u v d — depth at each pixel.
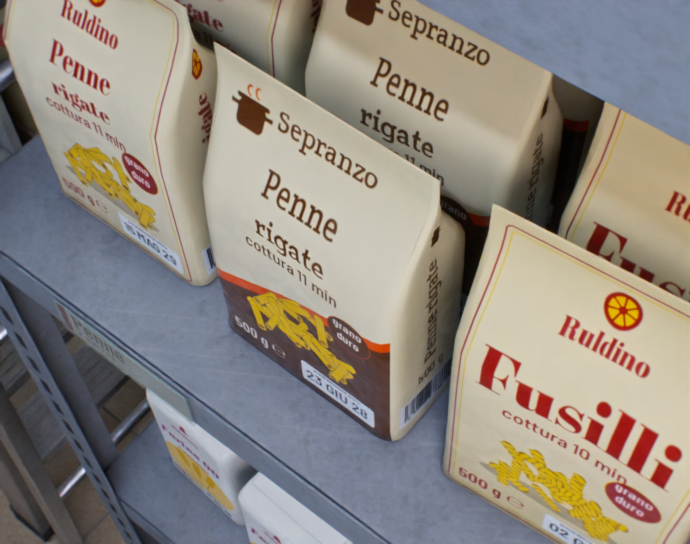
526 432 0.550
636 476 0.517
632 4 0.239
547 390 0.516
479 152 0.582
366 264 0.542
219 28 0.668
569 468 0.552
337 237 0.548
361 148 0.518
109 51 0.607
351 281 0.551
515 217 0.484
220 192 0.583
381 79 0.599
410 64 0.588
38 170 0.781
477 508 0.641
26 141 2.040
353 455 0.661
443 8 0.280
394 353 0.577
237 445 0.692
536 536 0.631
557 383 0.513
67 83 0.632
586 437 0.522
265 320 0.656
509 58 0.555
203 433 0.990
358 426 0.670
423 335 0.591
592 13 0.249
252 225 0.580
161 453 1.155
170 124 0.603
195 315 0.715
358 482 0.652
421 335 0.589
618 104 0.263
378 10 0.588
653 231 0.542
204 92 0.608
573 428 0.523
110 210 0.730
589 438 0.521
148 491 1.134
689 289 0.543
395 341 0.567
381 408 0.631
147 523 1.118
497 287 0.512
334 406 0.678
